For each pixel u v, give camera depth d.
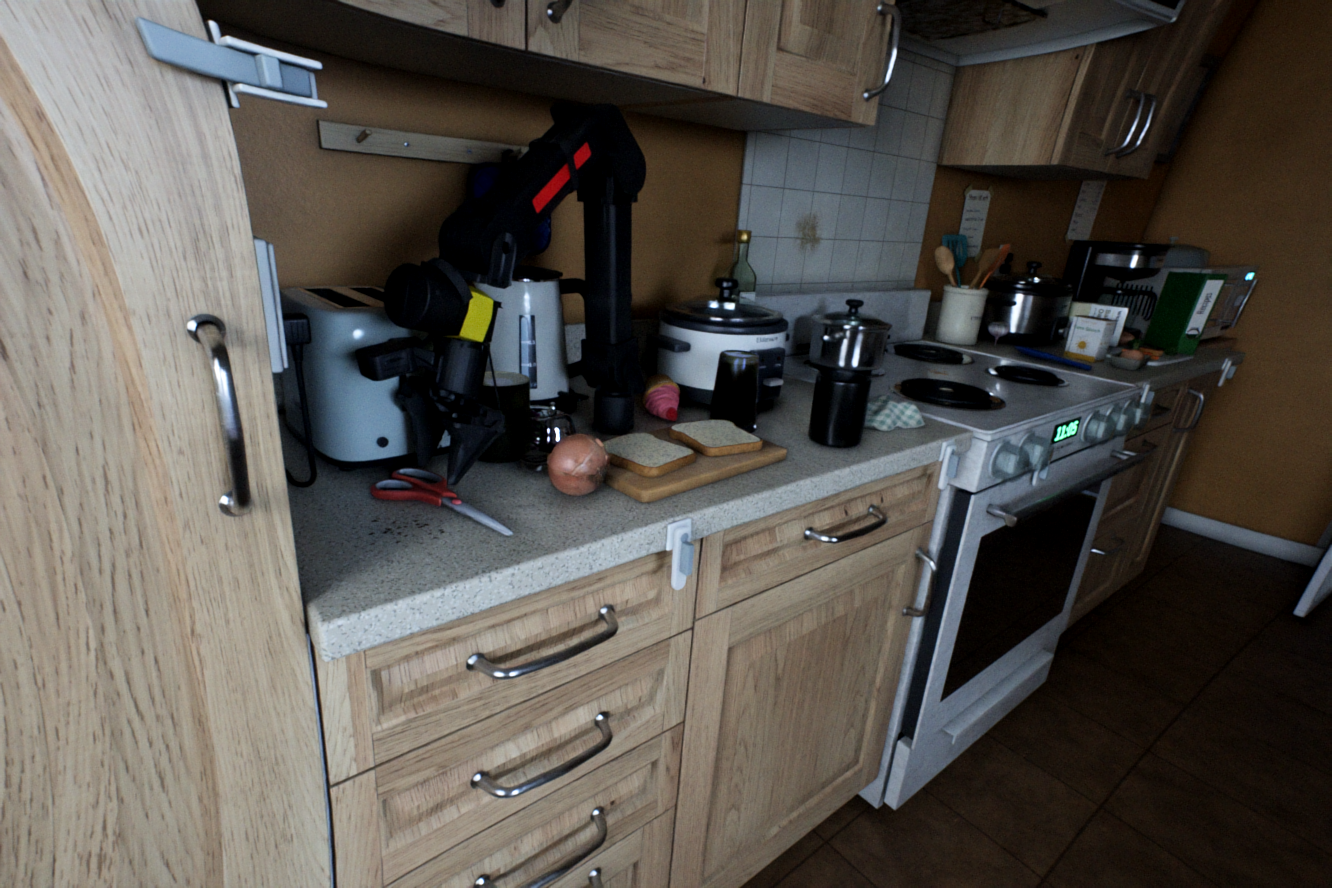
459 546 0.680
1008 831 1.533
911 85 1.772
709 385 1.172
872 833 1.495
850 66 1.169
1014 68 1.766
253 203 0.961
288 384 0.896
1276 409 2.925
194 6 0.425
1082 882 1.450
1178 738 1.879
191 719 0.548
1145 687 2.063
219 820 0.582
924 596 1.337
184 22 0.424
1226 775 1.789
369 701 0.634
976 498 1.235
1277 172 2.850
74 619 0.478
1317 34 2.798
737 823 1.157
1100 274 2.298
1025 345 2.098
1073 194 2.569
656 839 1.011
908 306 1.962
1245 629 2.434
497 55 0.847
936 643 1.338
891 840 1.482
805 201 1.653
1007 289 2.061
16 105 0.406
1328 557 2.429
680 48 0.940
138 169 0.426
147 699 0.523
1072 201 2.582
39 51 0.403
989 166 1.889
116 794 0.532
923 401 1.360
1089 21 1.568
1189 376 1.954
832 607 1.150
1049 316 2.064
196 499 0.493
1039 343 2.170
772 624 1.036
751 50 1.017
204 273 0.456
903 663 1.401
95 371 0.446
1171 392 2.056
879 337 1.529
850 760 1.376
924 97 1.821
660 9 0.911
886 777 1.497
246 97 0.927
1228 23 2.813
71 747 0.505
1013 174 2.113
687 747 0.990
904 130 1.810
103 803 0.530
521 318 1.024
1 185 0.410
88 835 0.533
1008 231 2.347
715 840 1.134
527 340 1.034
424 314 0.658
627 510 0.786
